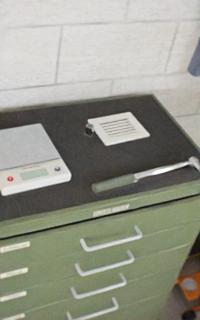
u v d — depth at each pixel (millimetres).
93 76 1446
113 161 1251
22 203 1084
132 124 1389
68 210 1093
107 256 1270
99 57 1406
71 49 1346
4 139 1196
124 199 1150
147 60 1492
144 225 1240
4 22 1204
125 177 1172
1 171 1113
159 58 1507
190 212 1295
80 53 1368
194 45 1531
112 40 1384
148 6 1354
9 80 1330
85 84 1454
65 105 1421
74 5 1254
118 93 1537
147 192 1182
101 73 1451
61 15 1259
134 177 1181
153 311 1665
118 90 1528
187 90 1663
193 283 1968
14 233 1064
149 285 1503
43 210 1077
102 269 1231
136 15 1358
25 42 1269
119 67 1464
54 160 1173
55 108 1401
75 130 1332
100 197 1139
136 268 1386
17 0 1178
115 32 1369
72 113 1394
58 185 1149
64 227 1120
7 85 1338
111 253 1268
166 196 1219
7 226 1030
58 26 1278
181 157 1310
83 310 1432
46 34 1279
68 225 1243
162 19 1407
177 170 1263
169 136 1379
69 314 1389
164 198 1222
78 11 1272
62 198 1116
